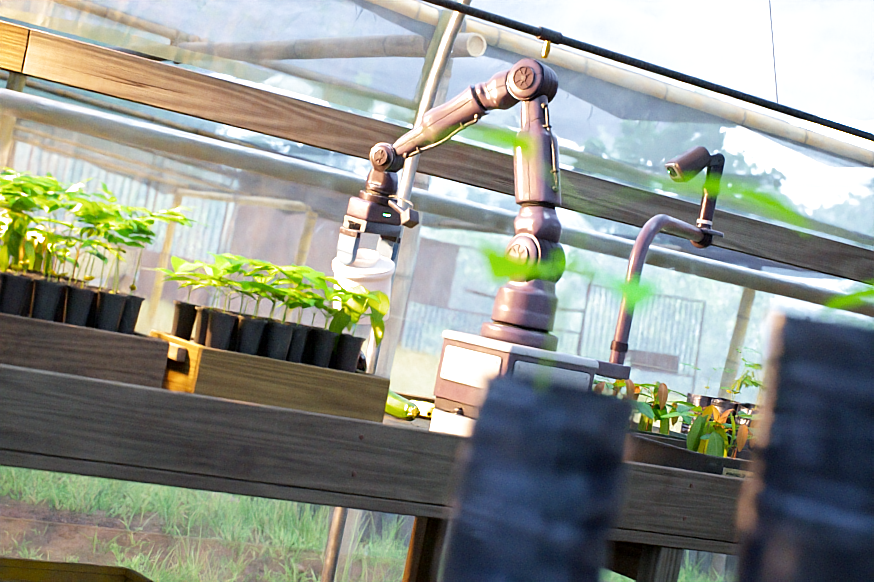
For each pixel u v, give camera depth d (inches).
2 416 88.65
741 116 267.51
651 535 111.86
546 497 27.79
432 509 102.89
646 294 26.64
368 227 121.55
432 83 136.36
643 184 391.34
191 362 98.99
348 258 121.66
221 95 129.38
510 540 27.83
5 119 387.94
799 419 25.84
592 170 386.26
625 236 536.44
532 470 27.82
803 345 25.83
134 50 330.39
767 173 322.25
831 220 373.67
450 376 114.29
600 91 253.98
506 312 114.32
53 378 89.86
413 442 101.72
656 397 136.44
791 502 25.81
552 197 115.28
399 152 121.83
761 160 309.13
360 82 330.35
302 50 272.26
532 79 116.34
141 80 125.99
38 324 92.12
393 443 101.01
